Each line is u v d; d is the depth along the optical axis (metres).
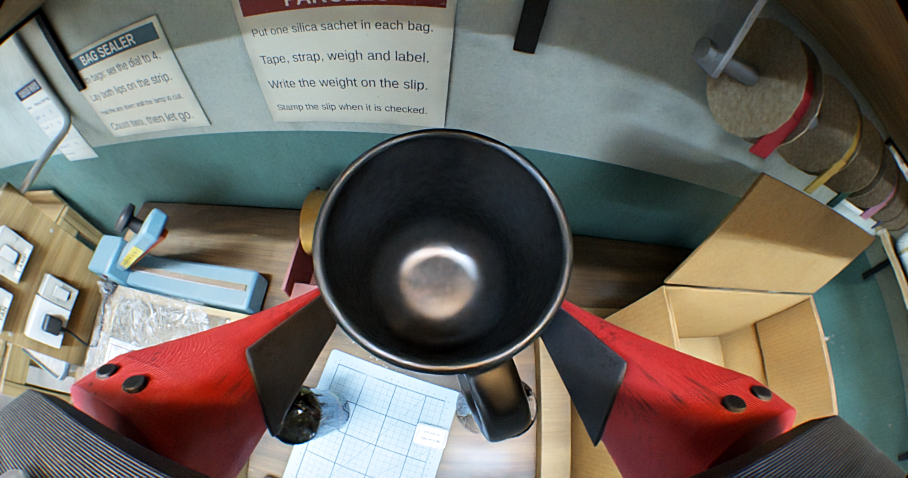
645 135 0.369
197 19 0.225
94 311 0.387
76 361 0.318
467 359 0.078
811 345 0.261
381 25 0.266
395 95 0.348
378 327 0.124
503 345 0.081
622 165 0.428
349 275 0.115
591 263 0.577
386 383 0.431
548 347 0.097
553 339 0.093
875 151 0.101
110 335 0.334
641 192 0.478
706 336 0.474
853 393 0.432
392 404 0.416
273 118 0.374
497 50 0.291
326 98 0.350
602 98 0.329
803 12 0.104
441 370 0.076
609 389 0.057
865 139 0.110
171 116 0.344
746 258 0.223
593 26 0.250
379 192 0.120
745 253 0.217
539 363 0.451
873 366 0.374
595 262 0.580
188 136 0.390
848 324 0.532
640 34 0.245
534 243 0.118
